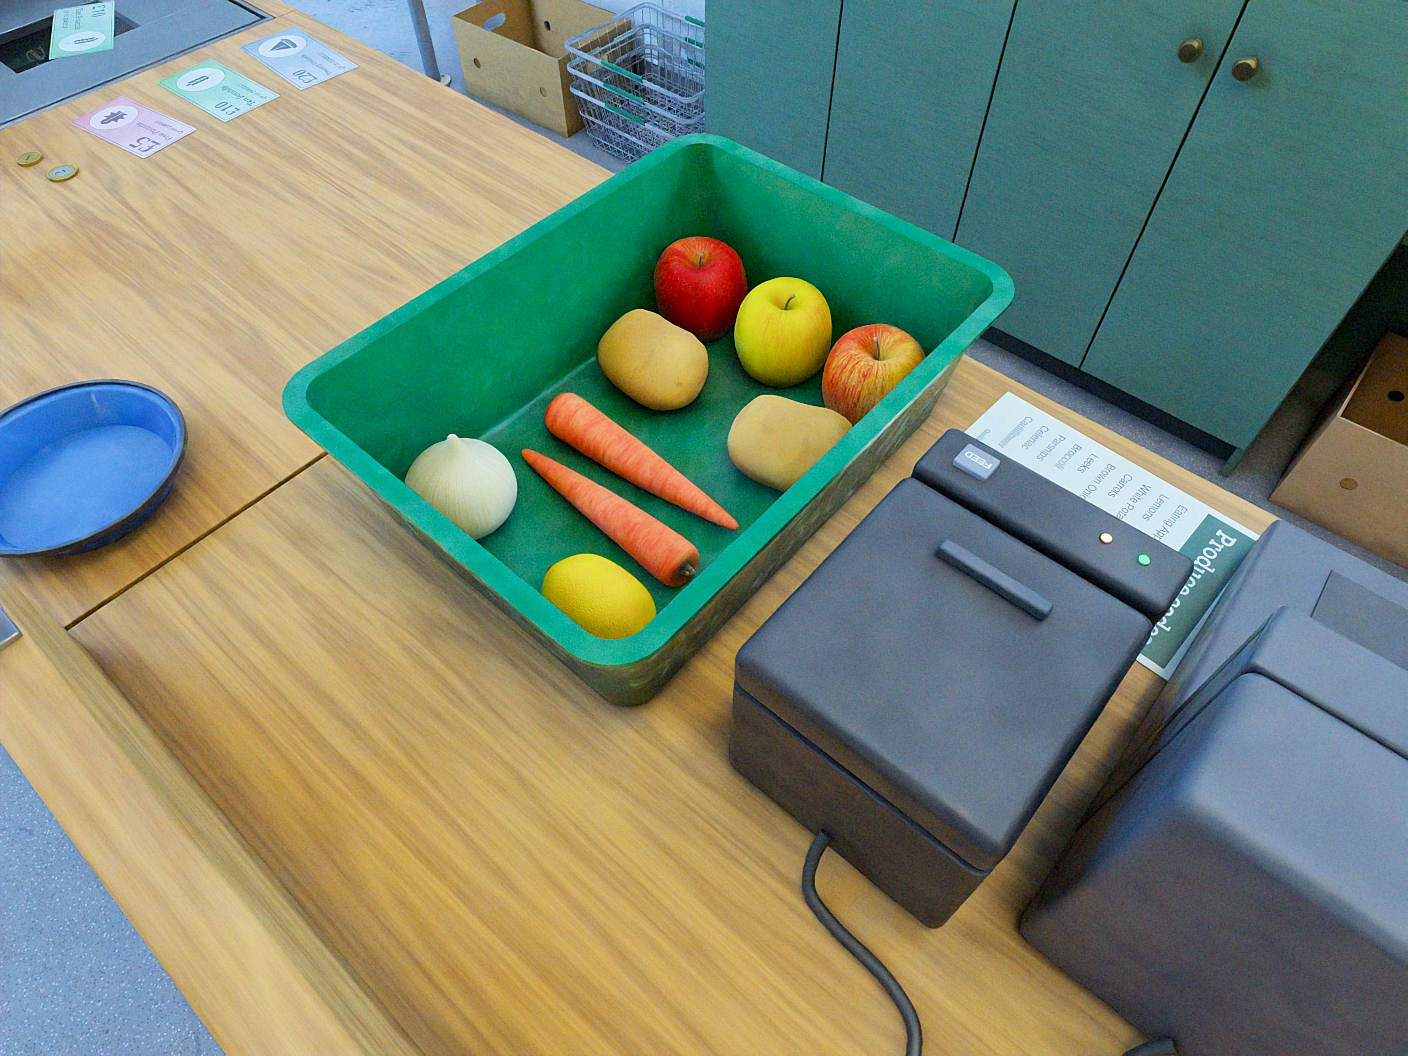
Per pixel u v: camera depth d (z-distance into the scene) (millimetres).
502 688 555
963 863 389
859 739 389
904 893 455
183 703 550
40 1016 1250
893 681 405
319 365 554
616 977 458
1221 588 595
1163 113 1457
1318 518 1736
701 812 509
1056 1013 448
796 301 675
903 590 433
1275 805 303
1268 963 327
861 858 466
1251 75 1318
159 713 546
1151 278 1643
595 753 530
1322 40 1261
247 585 601
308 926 440
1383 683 329
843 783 419
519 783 519
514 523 626
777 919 475
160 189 875
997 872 488
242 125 944
